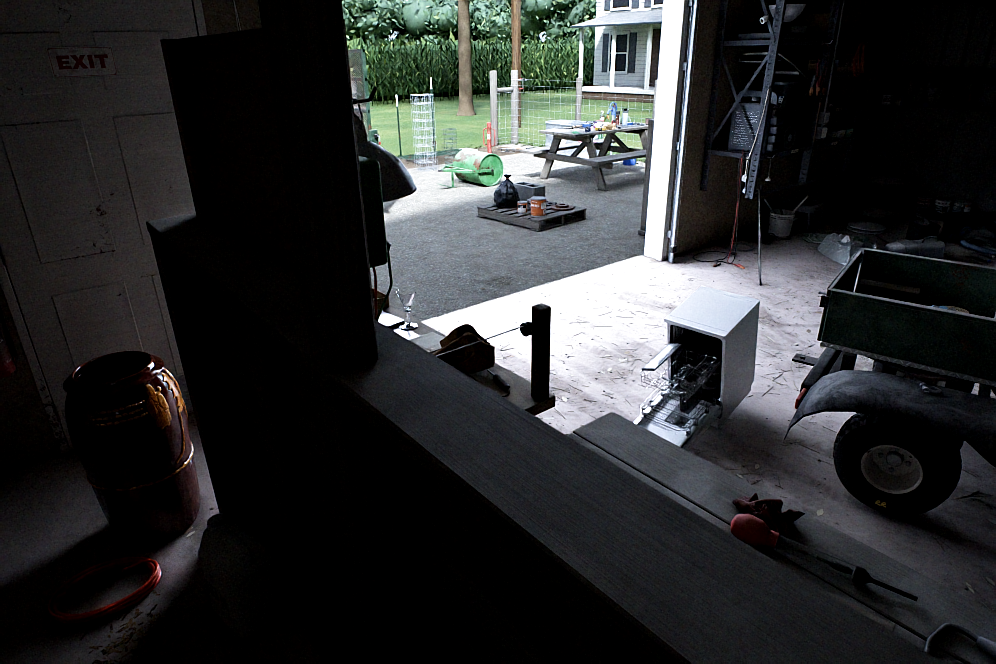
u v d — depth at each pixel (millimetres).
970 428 2231
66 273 2862
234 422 2345
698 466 1497
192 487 2554
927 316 2398
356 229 983
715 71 5340
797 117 6459
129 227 2967
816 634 560
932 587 1143
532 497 744
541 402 1710
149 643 2069
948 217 6454
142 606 2212
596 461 807
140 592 2234
